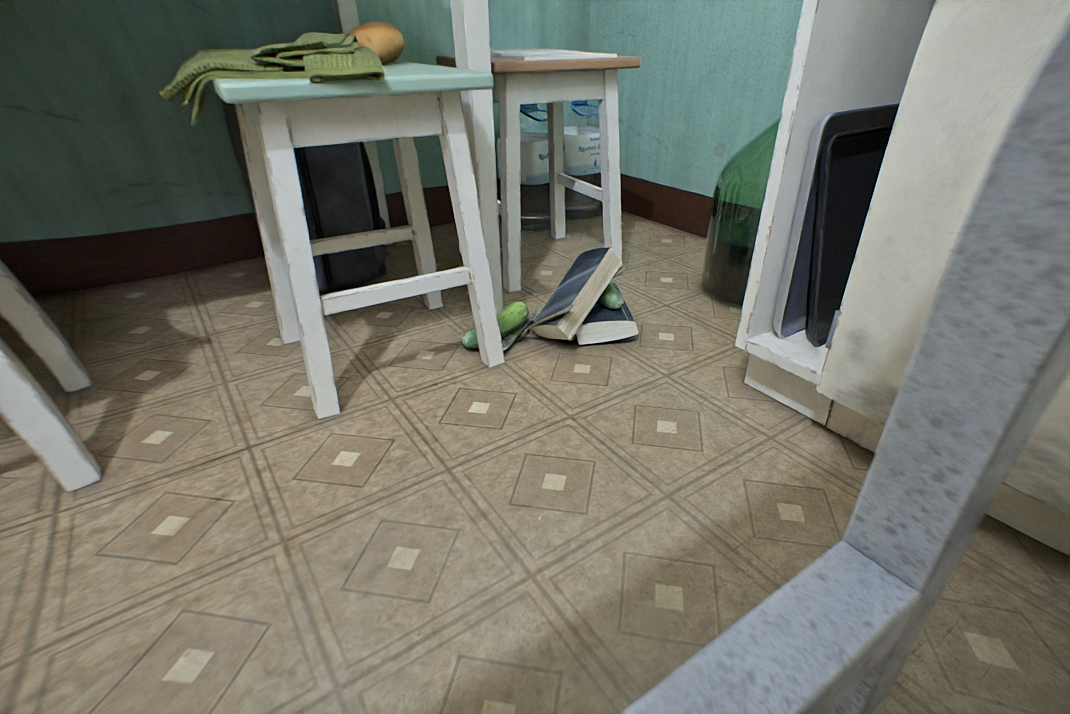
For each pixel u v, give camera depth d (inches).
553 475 28.01
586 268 38.82
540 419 32.08
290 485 27.59
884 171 22.81
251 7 46.88
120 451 29.89
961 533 11.62
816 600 11.91
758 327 32.37
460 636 20.70
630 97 63.17
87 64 43.37
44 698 19.48
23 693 19.71
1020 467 22.11
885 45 27.86
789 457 29.29
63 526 25.52
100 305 45.68
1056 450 21.07
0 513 26.42
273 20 48.02
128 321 43.17
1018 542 24.59
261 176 34.08
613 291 39.49
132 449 30.03
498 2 58.09
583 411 32.76
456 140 30.26
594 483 27.51
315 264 45.77
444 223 64.91
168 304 45.85
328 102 26.60
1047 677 19.88
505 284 47.98
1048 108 8.32
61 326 42.43
